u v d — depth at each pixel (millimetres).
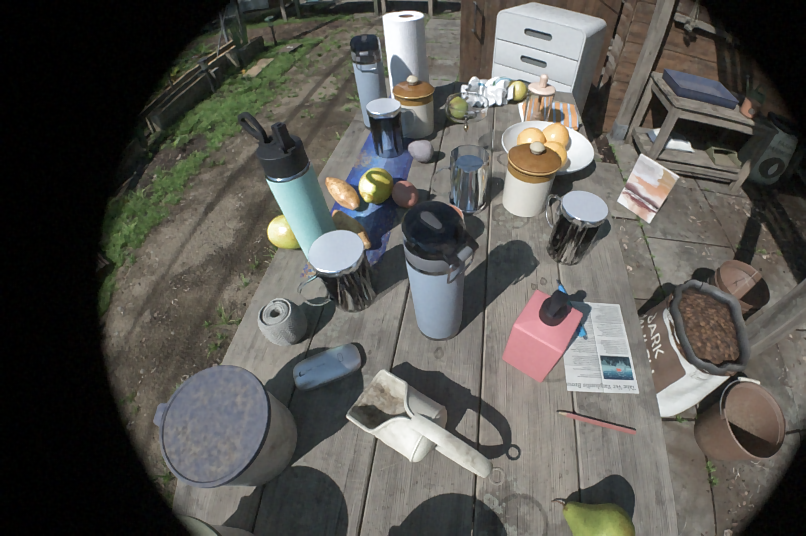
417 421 405
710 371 886
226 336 1379
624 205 1988
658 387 1056
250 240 1714
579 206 587
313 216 535
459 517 411
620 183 2136
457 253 381
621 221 1911
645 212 1894
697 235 1882
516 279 647
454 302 465
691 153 2152
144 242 1681
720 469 1122
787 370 1367
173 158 2182
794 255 1842
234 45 3481
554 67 1655
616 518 355
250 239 1719
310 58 3255
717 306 1019
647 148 2136
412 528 401
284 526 389
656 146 1983
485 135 958
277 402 427
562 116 1001
